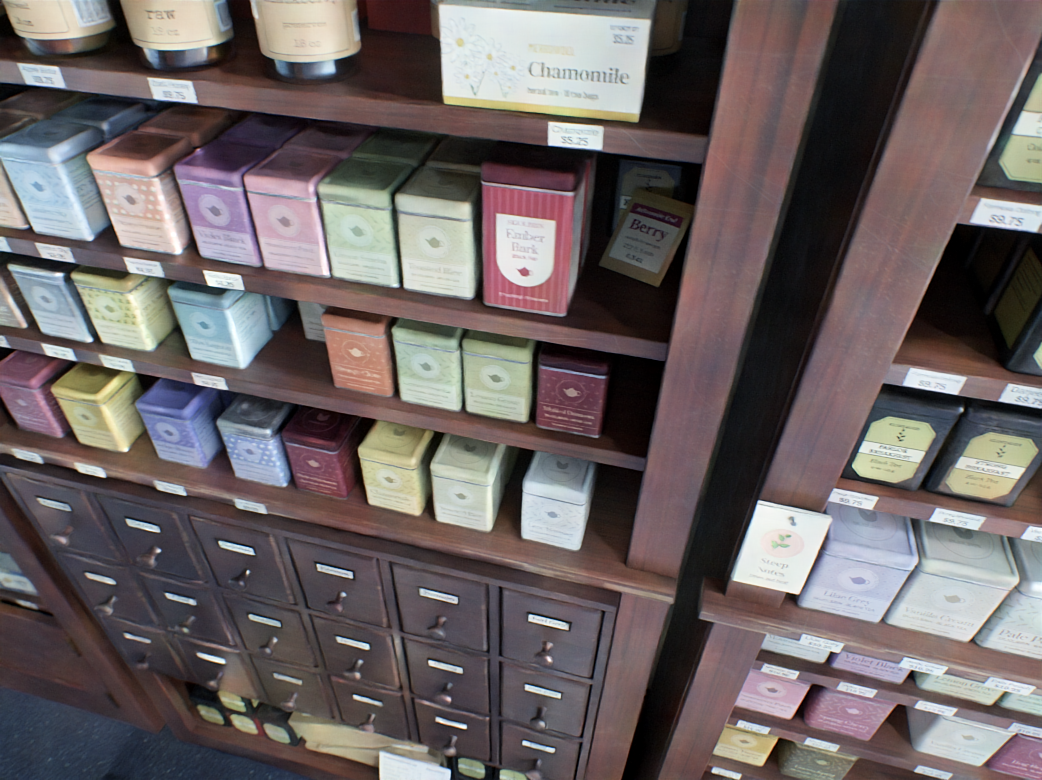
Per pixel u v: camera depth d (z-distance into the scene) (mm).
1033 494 614
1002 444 565
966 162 409
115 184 646
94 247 692
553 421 697
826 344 506
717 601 710
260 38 530
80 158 672
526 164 544
